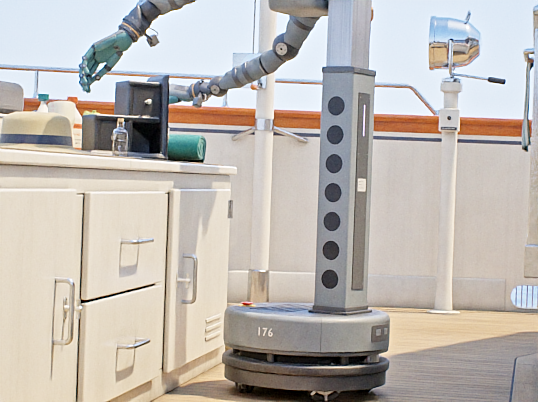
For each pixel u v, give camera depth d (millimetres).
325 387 3743
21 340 2679
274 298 6709
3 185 2611
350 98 3822
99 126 3950
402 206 6760
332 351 3740
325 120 3857
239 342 3818
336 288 3835
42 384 2804
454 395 3994
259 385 3774
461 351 5070
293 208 6721
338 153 3837
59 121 3612
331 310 3838
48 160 2803
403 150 6758
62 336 2913
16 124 3590
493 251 6770
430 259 6766
